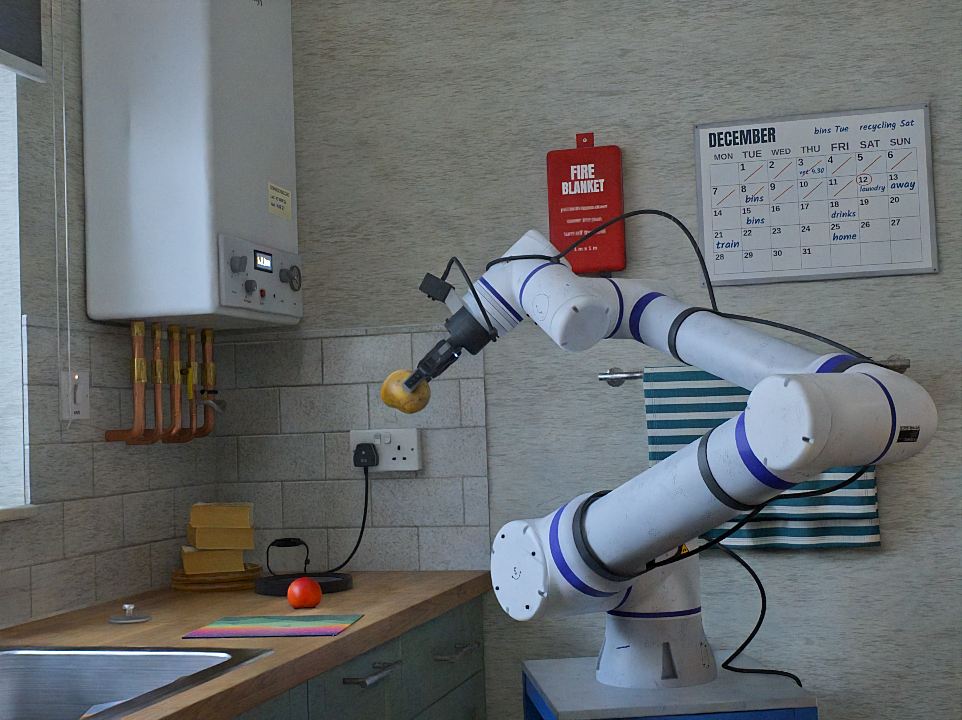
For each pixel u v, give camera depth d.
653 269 2.706
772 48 2.661
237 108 2.528
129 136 2.455
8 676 1.918
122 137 2.458
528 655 2.744
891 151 2.585
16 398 2.279
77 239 2.463
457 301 2.268
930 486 2.552
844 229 2.602
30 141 2.335
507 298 2.224
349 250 2.879
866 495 2.499
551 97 2.775
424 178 2.841
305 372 2.885
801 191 2.626
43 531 2.301
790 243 2.628
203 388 2.764
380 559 2.825
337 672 1.990
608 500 2.001
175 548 2.741
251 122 2.585
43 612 2.290
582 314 2.119
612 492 2.014
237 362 2.928
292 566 2.876
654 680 2.180
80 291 2.464
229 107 2.495
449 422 2.797
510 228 2.787
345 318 2.876
